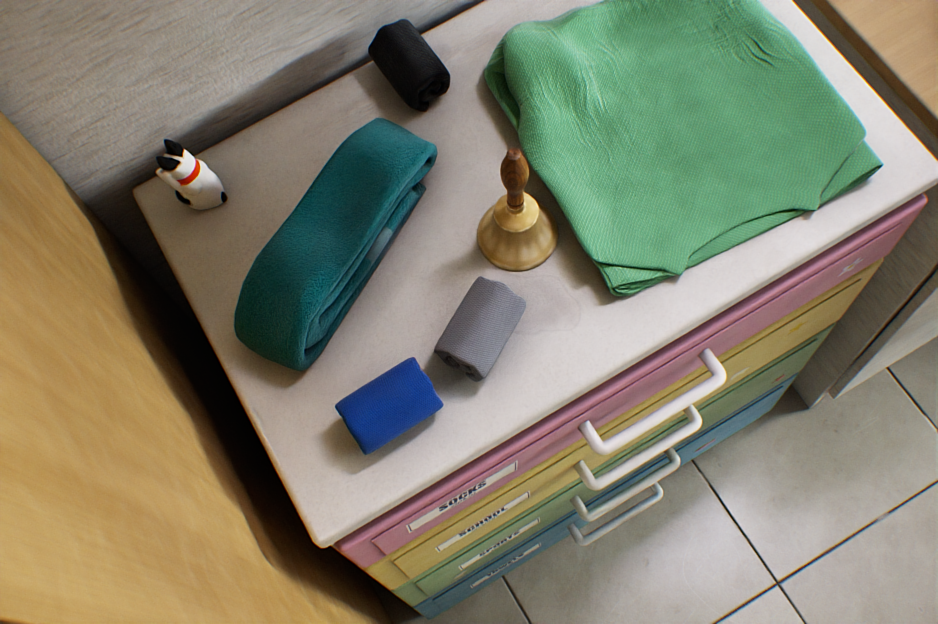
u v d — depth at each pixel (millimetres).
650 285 1002
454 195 1060
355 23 1090
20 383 544
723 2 1073
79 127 1001
